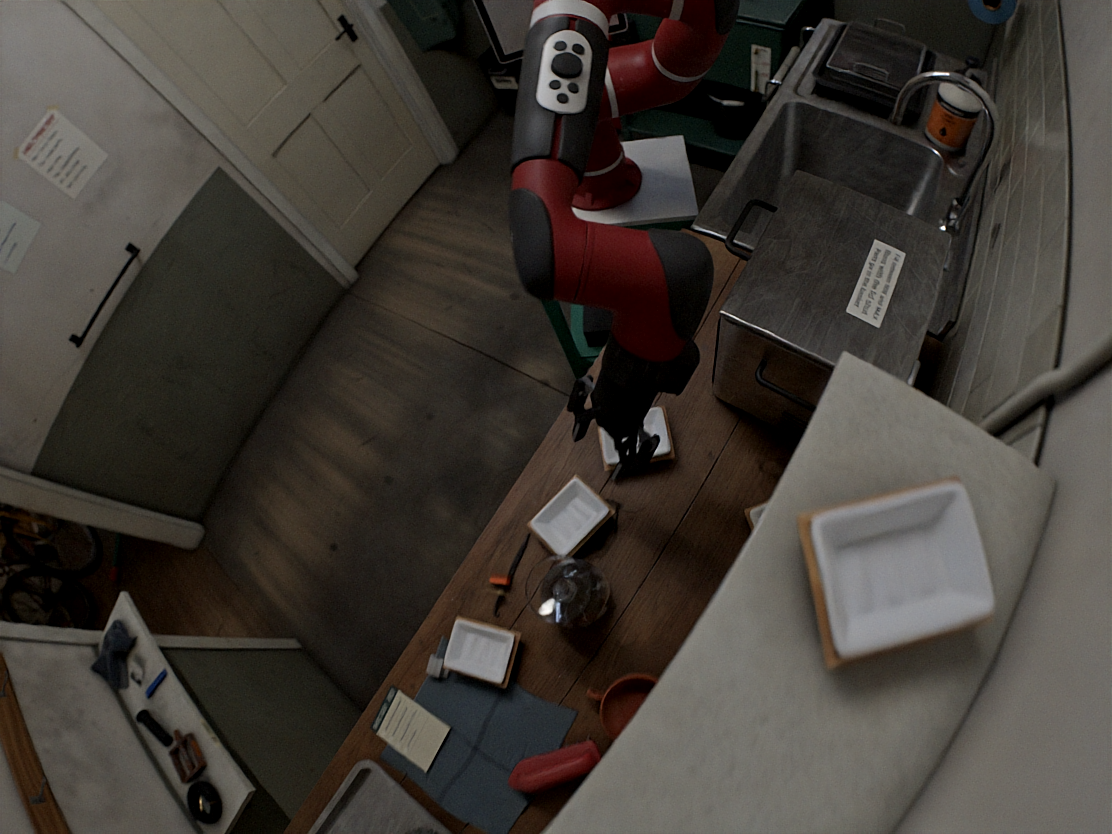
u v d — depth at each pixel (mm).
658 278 426
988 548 257
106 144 1235
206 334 2022
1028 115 447
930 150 806
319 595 2089
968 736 221
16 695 793
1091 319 239
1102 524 176
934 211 771
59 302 1403
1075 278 277
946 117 714
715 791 284
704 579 780
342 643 1990
